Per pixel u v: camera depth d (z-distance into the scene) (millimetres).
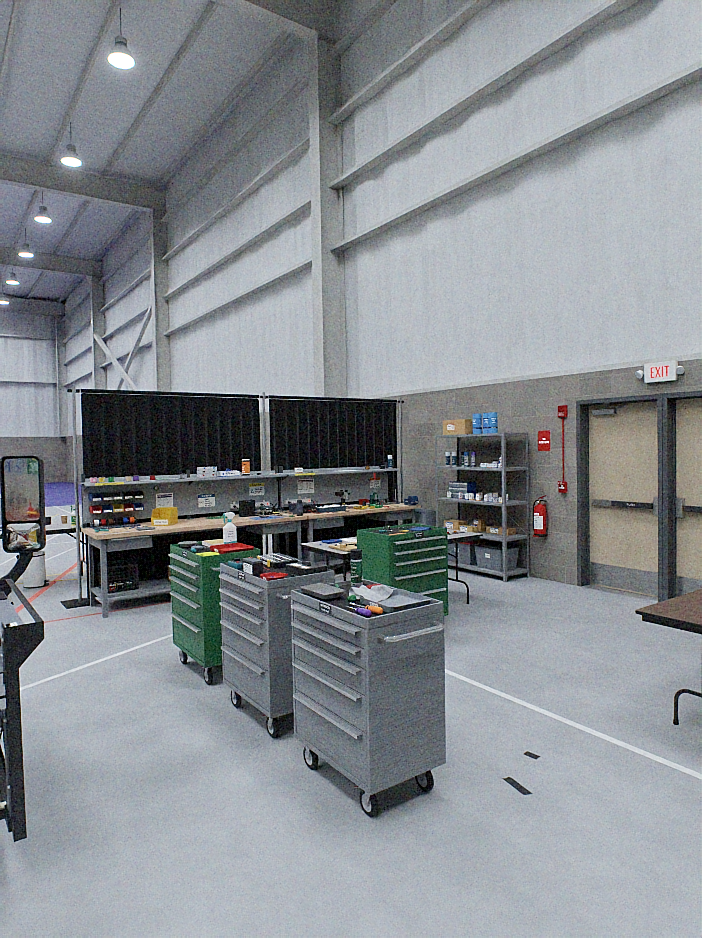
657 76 6284
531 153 7453
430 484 9191
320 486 8374
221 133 15451
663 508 6272
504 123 7994
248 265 14290
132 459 7073
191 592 4443
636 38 6477
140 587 6618
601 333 6902
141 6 11191
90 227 22413
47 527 7680
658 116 6292
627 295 6674
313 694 3050
